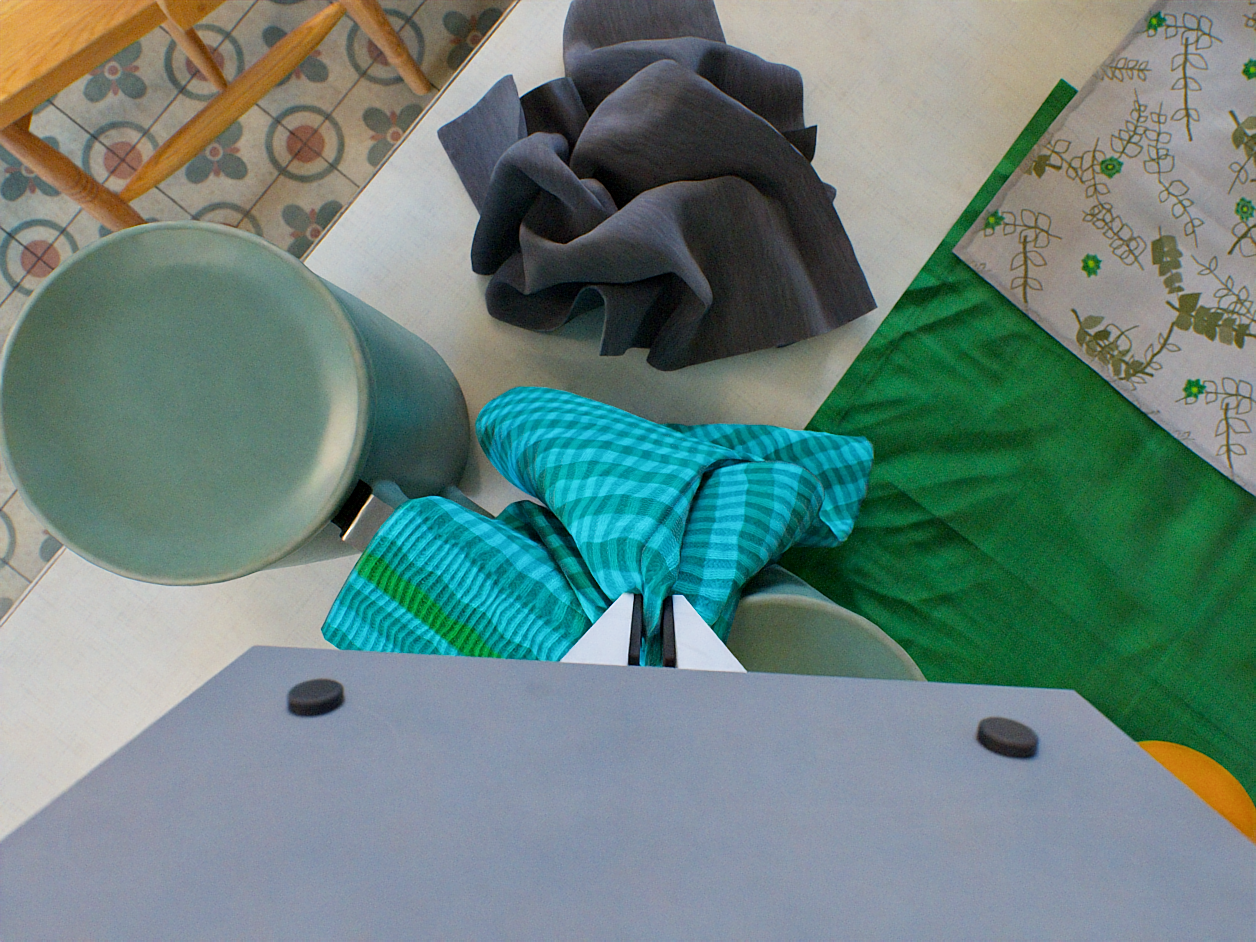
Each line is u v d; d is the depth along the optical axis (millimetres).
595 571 169
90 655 296
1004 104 311
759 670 183
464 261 303
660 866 61
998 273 308
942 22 310
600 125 270
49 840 61
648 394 305
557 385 304
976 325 309
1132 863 64
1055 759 79
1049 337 310
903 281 309
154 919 54
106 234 1157
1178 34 313
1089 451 310
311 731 79
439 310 302
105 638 297
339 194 1171
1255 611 313
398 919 55
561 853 62
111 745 297
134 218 966
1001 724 83
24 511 1151
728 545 177
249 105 959
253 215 1166
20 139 770
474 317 303
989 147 311
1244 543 313
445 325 302
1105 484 311
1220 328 312
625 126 267
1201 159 312
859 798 71
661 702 88
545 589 177
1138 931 56
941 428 308
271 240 1167
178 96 1162
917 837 66
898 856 63
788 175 292
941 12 310
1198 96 313
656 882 59
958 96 310
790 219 301
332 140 1171
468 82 303
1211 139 313
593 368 304
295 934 53
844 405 307
